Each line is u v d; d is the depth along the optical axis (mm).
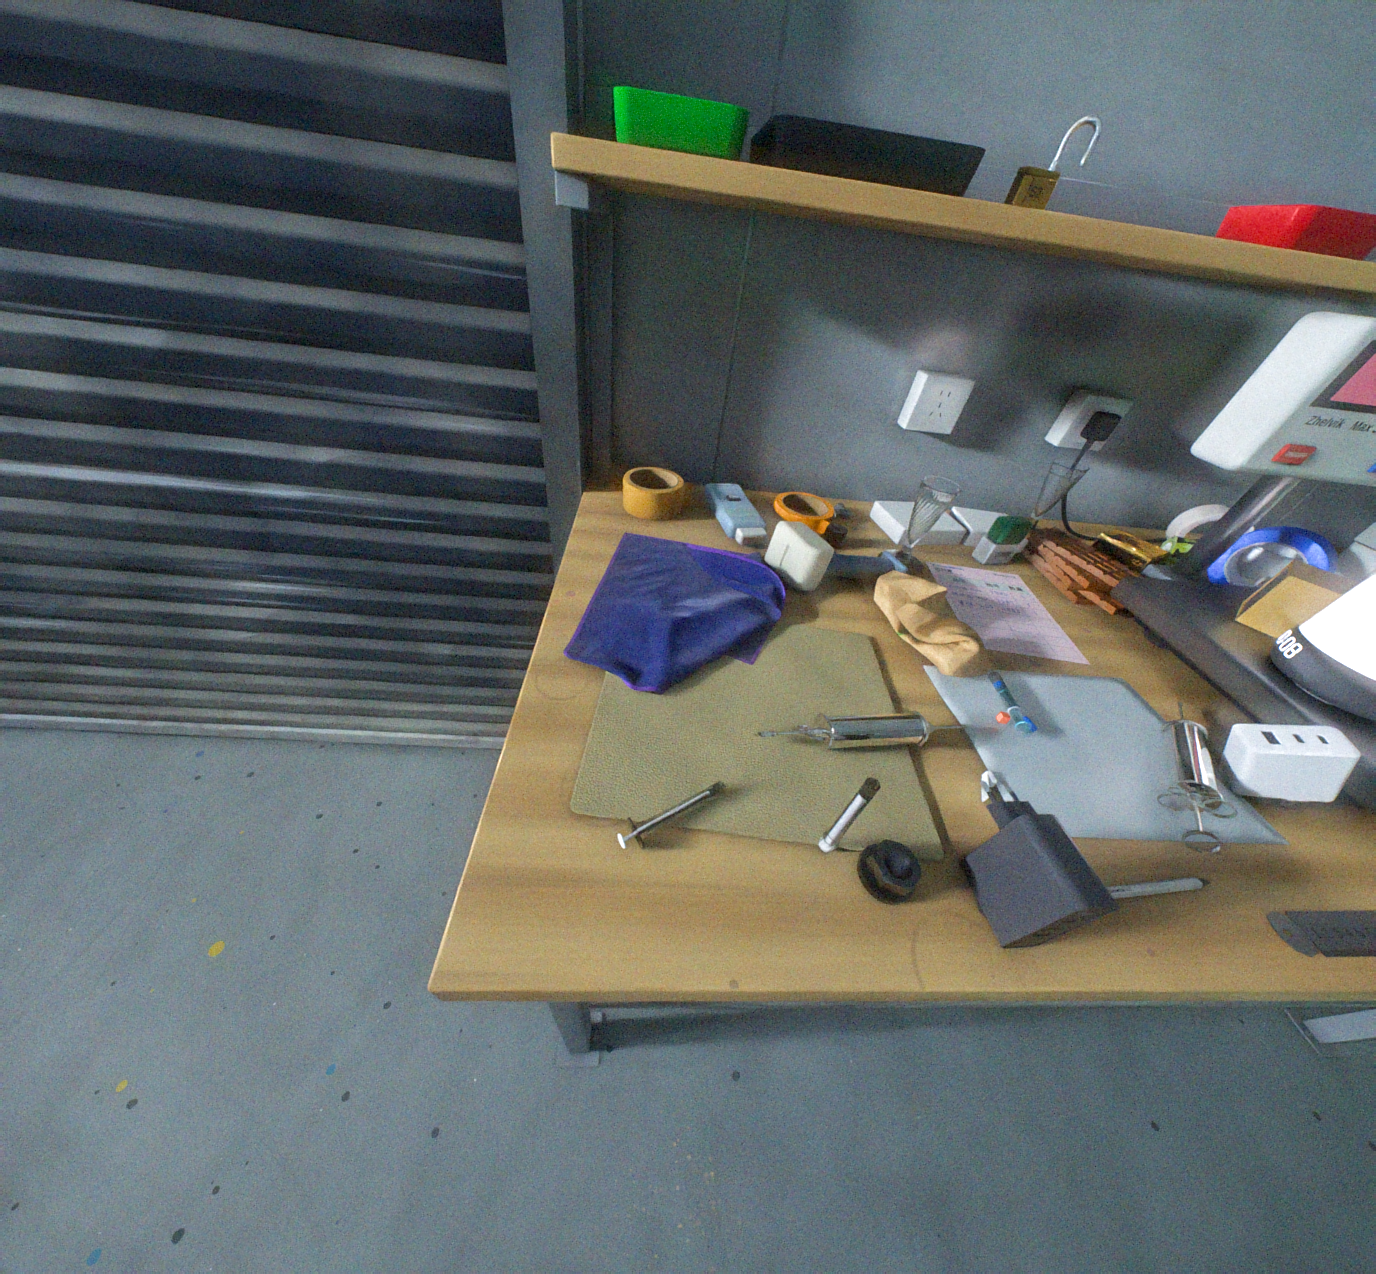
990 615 625
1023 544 762
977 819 391
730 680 477
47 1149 722
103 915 949
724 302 676
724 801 375
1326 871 390
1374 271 446
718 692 463
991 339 713
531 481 801
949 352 724
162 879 1007
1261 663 498
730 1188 768
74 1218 679
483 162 546
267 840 1088
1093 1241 768
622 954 292
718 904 320
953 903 338
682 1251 715
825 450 825
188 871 1023
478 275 608
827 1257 726
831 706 465
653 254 638
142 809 1109
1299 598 513
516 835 340
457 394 705
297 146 530
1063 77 536
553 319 624
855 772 409
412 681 1145
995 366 739
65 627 1009
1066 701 513
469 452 766
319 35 482
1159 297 681
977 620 612
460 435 746
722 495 756
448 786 1235
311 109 510
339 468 778
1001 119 558
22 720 1199
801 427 798
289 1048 834
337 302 629
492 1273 682
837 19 506
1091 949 324
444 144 534
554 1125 799
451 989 271
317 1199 715
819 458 835
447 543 884
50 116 509
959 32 513
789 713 452
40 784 1127
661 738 414
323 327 644
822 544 585
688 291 666
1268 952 336
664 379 743
